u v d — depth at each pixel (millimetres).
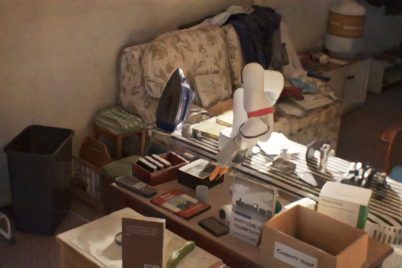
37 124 3768
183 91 3012
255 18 4460
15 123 3665
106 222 2278
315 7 5461
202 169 2589
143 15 4153
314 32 5563
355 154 4808
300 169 2658
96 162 3824
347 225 2060
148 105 3960
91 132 4123
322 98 4351
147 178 2555
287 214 2134
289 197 4099
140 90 3997
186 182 2571
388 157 3681
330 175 2617
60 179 3490
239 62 4353
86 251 2092
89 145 3834
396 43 6846
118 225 2263
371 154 4824
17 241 3413
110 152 3884
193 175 2536
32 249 3353
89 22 3846
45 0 3566
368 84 6296
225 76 4212
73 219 3678
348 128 5311
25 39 3546
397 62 6339
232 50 4319
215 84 4018
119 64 4077
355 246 1959
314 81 4509
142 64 3893
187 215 2334
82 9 3778
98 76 4028
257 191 2121
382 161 4712
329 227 2111
